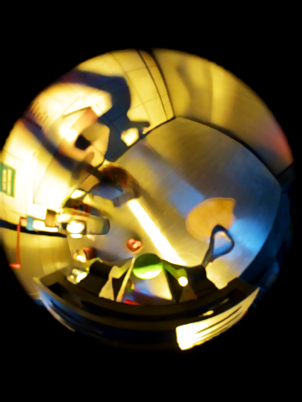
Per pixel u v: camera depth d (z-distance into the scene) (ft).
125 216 0.818
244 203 0.414
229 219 0.451
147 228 0.699
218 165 0.592
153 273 0.252
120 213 0.852
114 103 0.629
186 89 0.434
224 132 0.653
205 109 0.575
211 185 0.586
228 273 0.304
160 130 1.034
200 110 0.652
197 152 0.712
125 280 0.220
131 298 0.505
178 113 1.012
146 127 1.233
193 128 0.823
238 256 0.319
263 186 0.311
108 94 0.465
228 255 0.369
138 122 1.080
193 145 0.751
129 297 0.515
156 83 0.503
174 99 0.745
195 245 0.514
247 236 0.330
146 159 0.931
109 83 0.315
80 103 0.373
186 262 0.495
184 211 0.625
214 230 0.485
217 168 0.591
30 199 0.565
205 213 0.551
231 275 0.280
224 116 0.443
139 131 1.238
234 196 0.473
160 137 0.976
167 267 0.262
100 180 0.454
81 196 1.484
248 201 0.395
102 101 0.520
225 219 0.467
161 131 1.017
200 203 0.590
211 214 0.528
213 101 0.367
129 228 0.763
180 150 0.795
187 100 0.625
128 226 0.773
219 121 0.574
